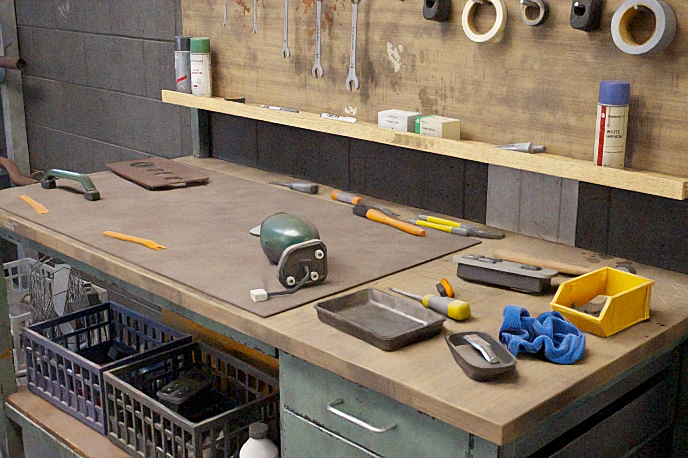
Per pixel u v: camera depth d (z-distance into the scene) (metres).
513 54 2.049
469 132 2.180
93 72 3.443
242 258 1.998
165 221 2.273
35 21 3.680
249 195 2.518
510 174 2.194
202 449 2.117
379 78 2.348
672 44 1.787
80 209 2.378
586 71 1.930
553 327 1.574
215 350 2.489
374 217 2.260
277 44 2.596
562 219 2.116
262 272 1.911
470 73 2.143
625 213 1.999
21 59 3.582
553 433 1.575
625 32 1.812
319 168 2.665
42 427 2.515
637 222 1.983
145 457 2.283
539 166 1.922
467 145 2.045
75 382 2.486
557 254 2.047
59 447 2.450
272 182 2.671
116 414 2.351
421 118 2.175
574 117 1.972
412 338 1.567
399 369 1.480
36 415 2.552
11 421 2.691
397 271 1.926
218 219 2.290
